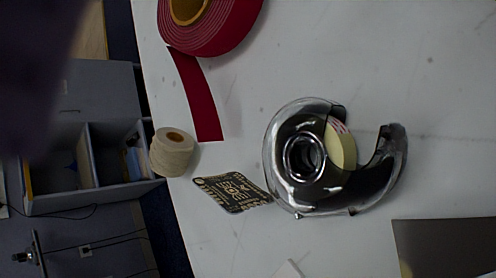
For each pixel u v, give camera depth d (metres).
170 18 0.269
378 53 0.172
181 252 1.841
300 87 0.216
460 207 0.142
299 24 0.211
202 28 0.238
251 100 0.251
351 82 0.188
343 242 0.199
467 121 0.137
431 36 0.147
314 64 0.206
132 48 2.145
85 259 1.798
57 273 1.634
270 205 0.245
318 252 0.215
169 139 0.290
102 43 2.646
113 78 1.828
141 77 2.049
